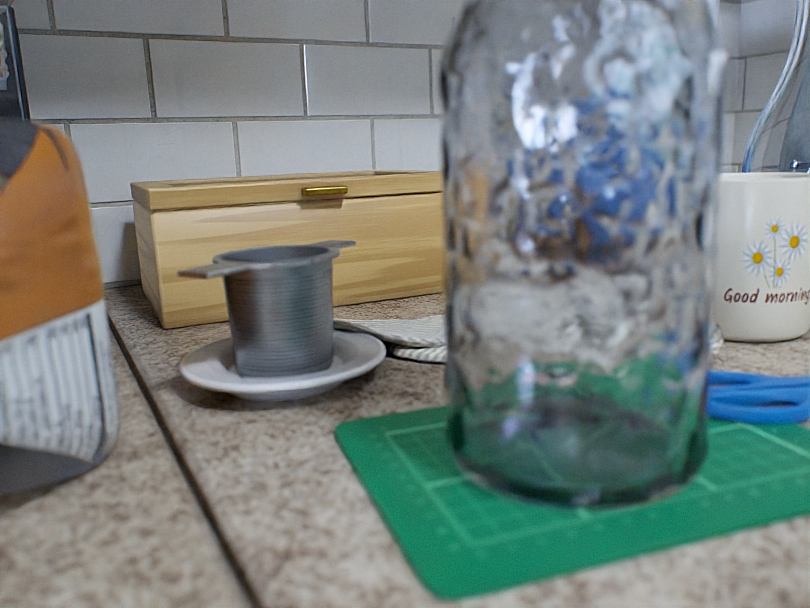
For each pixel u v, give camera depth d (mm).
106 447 279
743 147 1032
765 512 224
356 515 238
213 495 257
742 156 1036
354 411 332
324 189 522
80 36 625
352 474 268
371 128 772
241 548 222
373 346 389
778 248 398
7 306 221
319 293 357
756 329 412
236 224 510
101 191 654
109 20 634
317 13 721
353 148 765
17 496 260
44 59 615
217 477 269
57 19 615
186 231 496
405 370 391
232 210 507
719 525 217
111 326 539
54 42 616
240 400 353
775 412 290
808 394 309
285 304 347
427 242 579
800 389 316
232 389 330
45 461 286
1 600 199
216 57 682
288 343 353
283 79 716
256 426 318
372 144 776
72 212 257
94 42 631
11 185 226
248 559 215
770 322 409
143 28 648
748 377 337
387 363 405
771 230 395
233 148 704
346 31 739
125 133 656
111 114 647
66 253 253
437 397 347
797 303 409
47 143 248
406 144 794
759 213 395
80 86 632
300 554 216
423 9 776
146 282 595
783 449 268
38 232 236
